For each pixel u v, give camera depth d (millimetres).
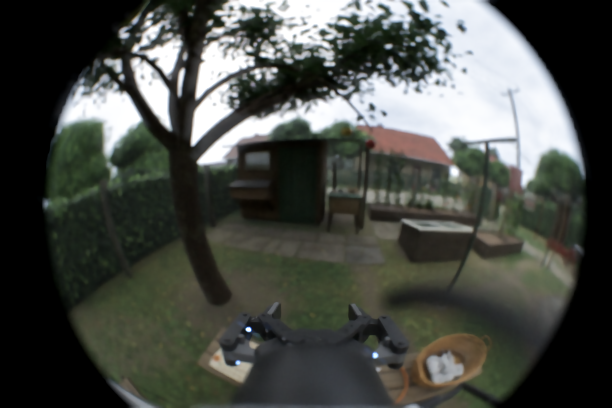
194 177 963
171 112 724
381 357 68
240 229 3057
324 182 3788
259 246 2442
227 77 742
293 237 2827
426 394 202
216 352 455
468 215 3459
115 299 532
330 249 2446
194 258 1040
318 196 3247
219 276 1254
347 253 2328
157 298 951
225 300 1247
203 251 1096
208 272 1130
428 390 219
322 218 3695
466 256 943
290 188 3285
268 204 3270
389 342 80
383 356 68
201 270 1086
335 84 1253
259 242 2575
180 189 878
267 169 3266
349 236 2917
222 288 1244
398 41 518
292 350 52
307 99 1661
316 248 2473
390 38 486
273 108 1936
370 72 954
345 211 2942
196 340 726
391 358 66
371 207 3895
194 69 423
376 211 3728
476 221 864
